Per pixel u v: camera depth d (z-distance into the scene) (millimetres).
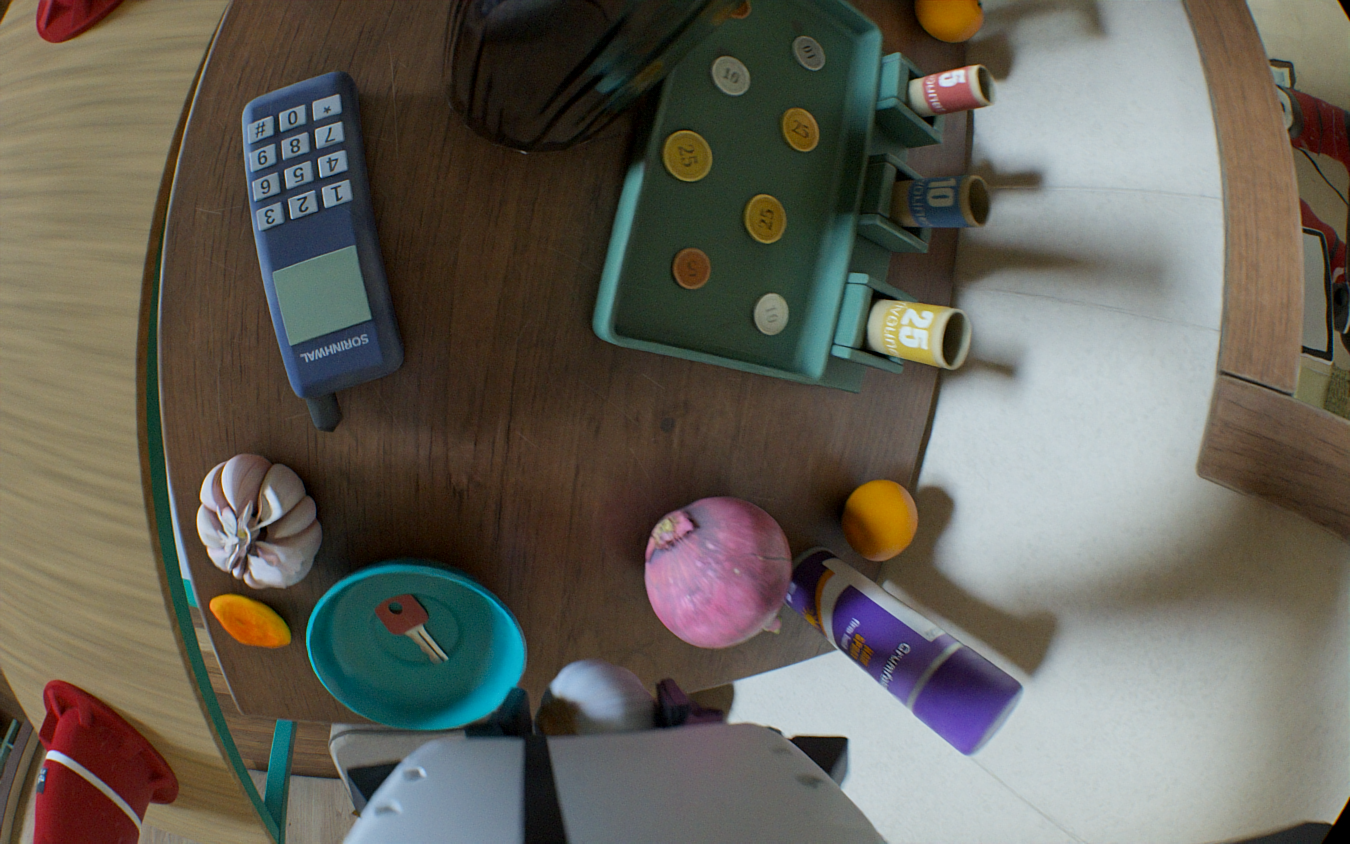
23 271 116
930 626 219
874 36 207
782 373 229
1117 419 203
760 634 308
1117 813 128
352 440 176
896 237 229
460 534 206
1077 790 164
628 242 182
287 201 127
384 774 97
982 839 211
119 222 164
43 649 144
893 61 203
